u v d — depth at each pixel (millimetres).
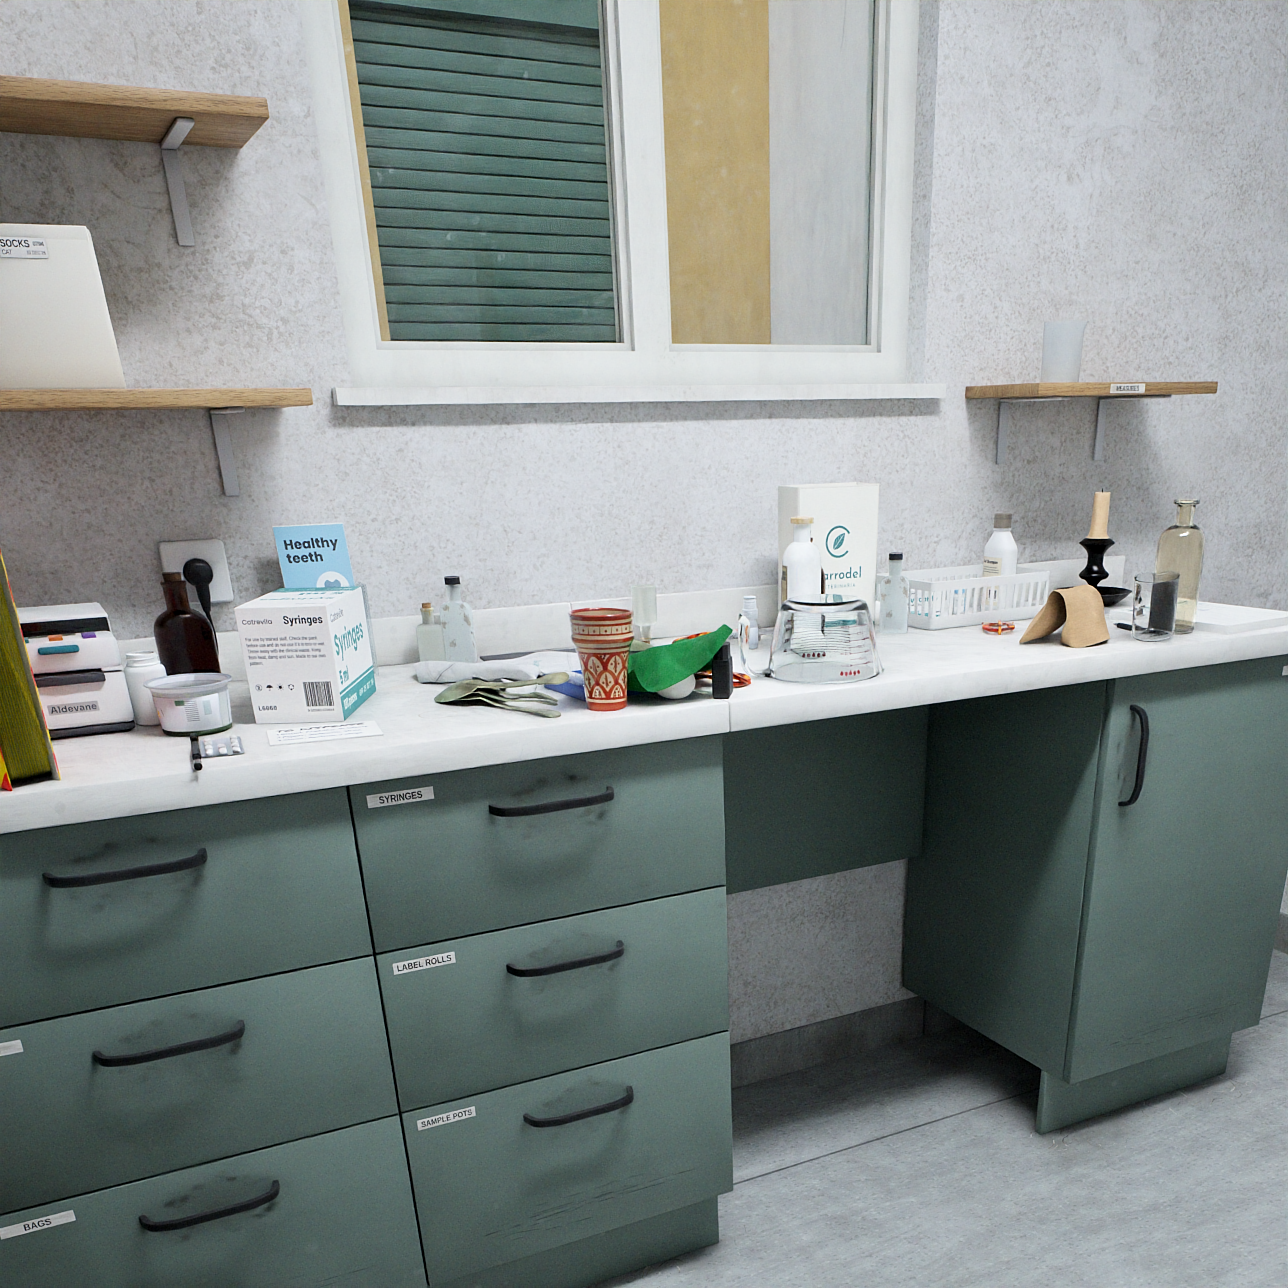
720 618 2176
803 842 2388
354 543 1864
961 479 2316
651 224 1942
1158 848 2170
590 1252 1988
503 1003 1675
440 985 1621
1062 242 2229
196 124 1483
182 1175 1553
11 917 1349
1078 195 2208
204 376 1694
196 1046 1461
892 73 2028
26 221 1545
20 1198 1469
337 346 1755
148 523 1729
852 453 2192
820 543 2046
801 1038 2645
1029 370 2296
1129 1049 2344
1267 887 2354
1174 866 2208
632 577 2088
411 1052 1638
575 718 1567
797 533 1910
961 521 2351
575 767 1594
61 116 1433
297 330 1725
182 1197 1564
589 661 1570
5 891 1337
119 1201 1527
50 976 1391
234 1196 1597
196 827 1404
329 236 1701
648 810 1667
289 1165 1617
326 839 1478
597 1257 1999
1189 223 2338
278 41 1594
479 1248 1810
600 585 2067
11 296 1464
